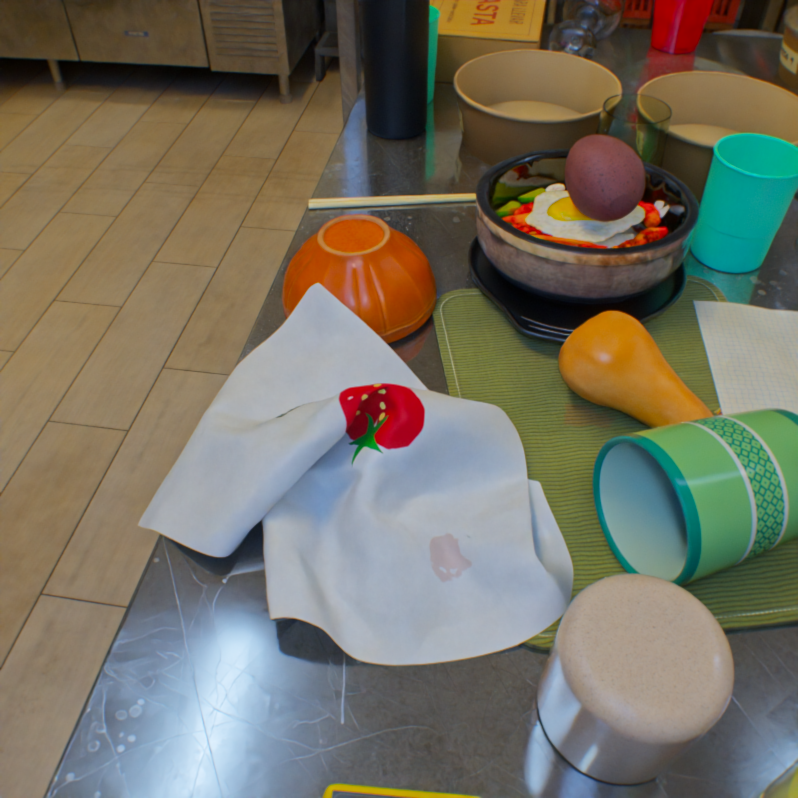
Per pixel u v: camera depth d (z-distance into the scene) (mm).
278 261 2175
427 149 828
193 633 432
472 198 750
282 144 2668
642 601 352
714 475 394
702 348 592
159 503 506
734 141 647
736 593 442
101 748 387
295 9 2697
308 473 500
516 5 975
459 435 474
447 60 929
